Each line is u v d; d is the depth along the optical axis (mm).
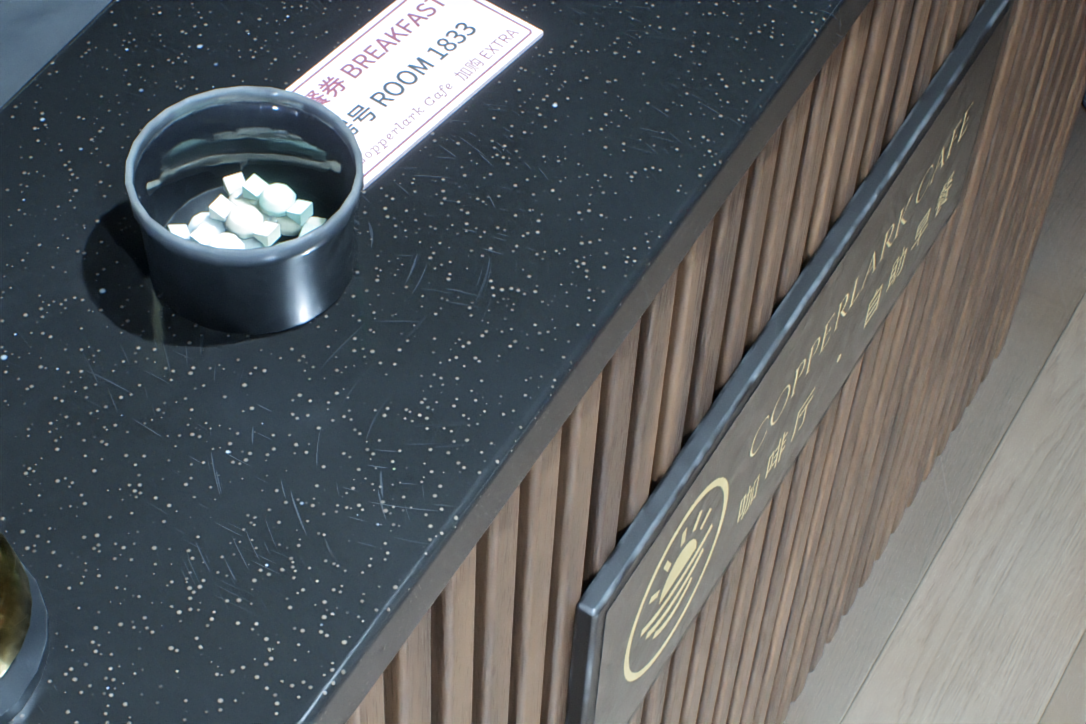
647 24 850
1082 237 2289
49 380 739
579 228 785
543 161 805
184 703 666
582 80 831
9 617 646
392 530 705
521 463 742
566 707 1094
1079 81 1767
